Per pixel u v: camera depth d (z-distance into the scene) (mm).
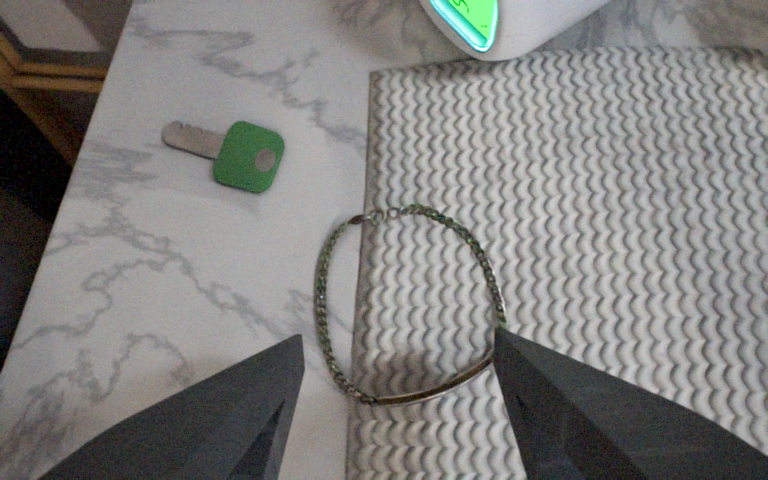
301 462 156
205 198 191
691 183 173
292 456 157
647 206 172
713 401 150
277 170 192
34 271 987
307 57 208
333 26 212
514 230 173
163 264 183
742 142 176
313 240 180
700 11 197
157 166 197
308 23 214
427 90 196
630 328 159
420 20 209
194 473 80
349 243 179
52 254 189
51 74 703
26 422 168
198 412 94
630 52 193
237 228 185
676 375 153
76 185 198
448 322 165
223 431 91
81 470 75
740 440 77
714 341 155
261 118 200
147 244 186
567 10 174
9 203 921
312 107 200
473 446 152
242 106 203
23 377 174
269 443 118
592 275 166
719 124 179
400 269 173
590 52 195
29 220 967
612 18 200
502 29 170
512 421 129
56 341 177
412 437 154
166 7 226
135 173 197
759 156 174
